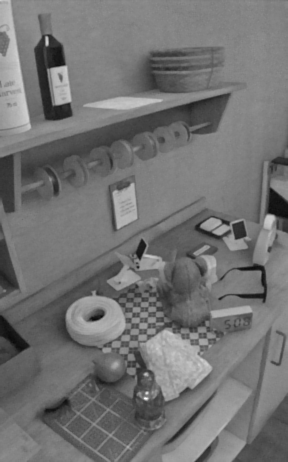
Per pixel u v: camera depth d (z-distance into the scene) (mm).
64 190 1147
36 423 801
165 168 1480
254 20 1665
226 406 1253
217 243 1468
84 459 718
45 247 1153
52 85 869
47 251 1163
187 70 1130
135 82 1235
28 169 1033
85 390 881
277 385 1469
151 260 1372
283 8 1846
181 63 1119
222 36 1516
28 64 937
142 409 741
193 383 840
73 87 1063
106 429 780
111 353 900
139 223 1456
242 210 2086
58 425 793
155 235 1520
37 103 993
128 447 737
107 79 1145
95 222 1282
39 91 986
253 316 1081
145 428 774
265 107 1967
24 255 1102
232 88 1282
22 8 872
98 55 1092
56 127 840
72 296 1229
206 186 1739
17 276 761
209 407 1256
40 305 1174
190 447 1122
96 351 1002
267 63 1861
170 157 1484
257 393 1308
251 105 1849
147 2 1166
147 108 1003
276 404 1591
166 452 1096
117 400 851
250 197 2118
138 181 1385
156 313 1124
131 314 1128
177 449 1119
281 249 1393
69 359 980
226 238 1491
